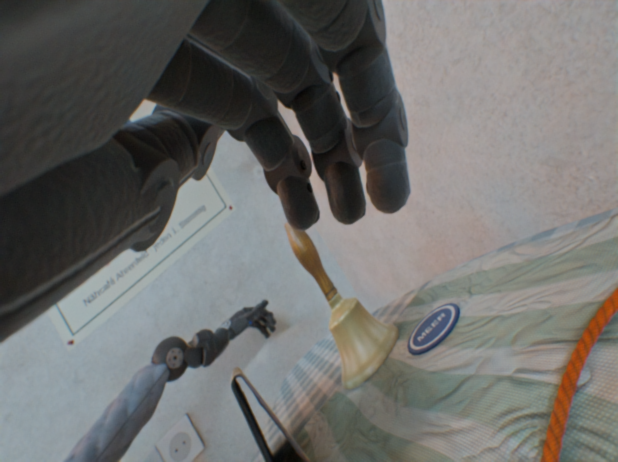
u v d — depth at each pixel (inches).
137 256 29.23
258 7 2.62
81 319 27.19
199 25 2.44
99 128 2.01
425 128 13.20
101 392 26.38
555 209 10.21
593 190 9.03
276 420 7.52
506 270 8.78
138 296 28.55
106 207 2.12
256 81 3.85
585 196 9.28
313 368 18.85
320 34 2.69
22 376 25.58
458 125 11.72
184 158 3.42
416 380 8.19
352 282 32.22
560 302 6.18
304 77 3.55
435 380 7.50
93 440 17.53
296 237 12.33
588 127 8.38
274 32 2.86
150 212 2.74
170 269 29.64
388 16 11.93
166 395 27.30
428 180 14.67
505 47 9.06
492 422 5.26
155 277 29.16
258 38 2.77
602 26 7.24
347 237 27.12
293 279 31.91
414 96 12.83
